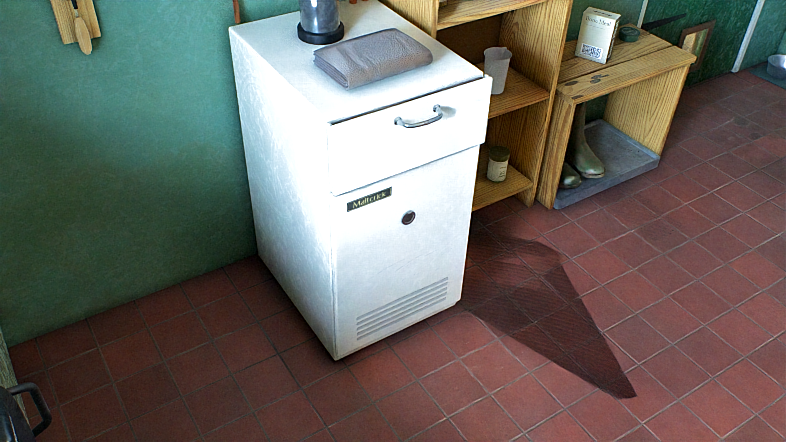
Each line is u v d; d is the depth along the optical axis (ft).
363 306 6.571
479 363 7.060
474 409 6.646
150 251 7.352
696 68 11.152
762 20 11.386
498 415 6.602
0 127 5.815
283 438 6.362
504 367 7.030
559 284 7.935
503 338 7.315
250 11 6.444
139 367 6.920
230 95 6.824
